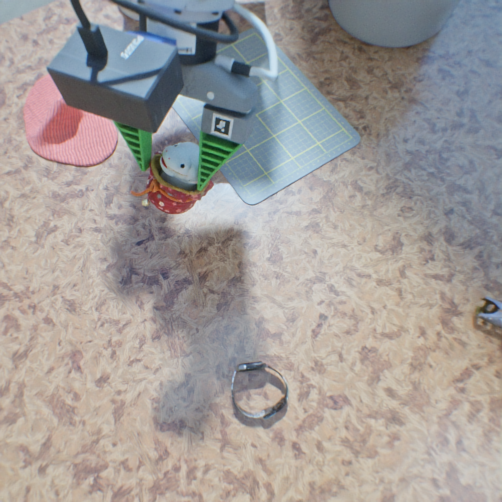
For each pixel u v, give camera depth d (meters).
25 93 0.638
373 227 0.554
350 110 0.625
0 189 0.577
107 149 0.594
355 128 0.613
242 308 0.514
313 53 0.667
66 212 0.563
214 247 0.544
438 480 0.445
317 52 0.667
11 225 0.556
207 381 0.483
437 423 0.466
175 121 0.618
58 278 0.529
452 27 0.687
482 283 0.525
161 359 0.492
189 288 0.524
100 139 0.600
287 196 0.571
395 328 0.505
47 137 0.588
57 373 0.486
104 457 0.454
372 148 0.600
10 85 0.644
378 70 0.653
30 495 0.441
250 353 0.494
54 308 0.515
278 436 0.461
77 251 0.542
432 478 0.446
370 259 0.537
